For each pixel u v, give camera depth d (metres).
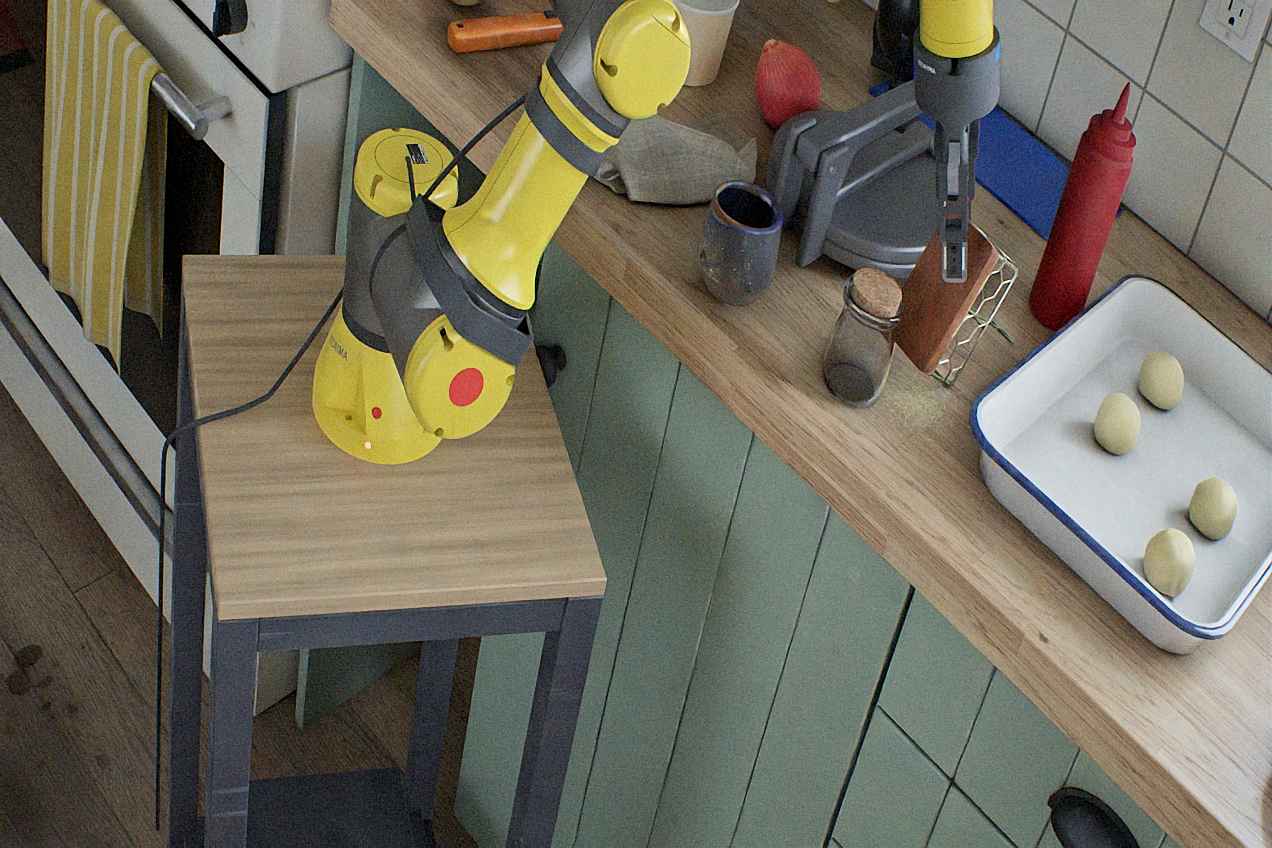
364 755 2.215
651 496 1.577
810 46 1.824
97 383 2.159
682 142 1.550
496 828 1.926
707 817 1.640
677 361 1.500
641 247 1.470
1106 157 1.459
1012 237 1.650
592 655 1.705
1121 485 1.405
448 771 2.233
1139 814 1.257
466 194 1.969
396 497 1.367
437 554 1.334
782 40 1.817
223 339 1.447
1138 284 1.562
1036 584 1.289
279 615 1.267
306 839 1.786
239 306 1.483
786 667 1.502
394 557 1.320
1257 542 1.399
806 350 1.426
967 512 1.329
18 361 2.369
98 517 2.296
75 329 2.168
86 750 2.099
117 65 1.767
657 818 1.699
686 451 1.522
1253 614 1.332
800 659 1.486
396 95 1.788
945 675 1.366
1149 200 1.734
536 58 1.654
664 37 1.155
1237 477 1.460
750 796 1.584
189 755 1.808
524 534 1.375
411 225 1.264
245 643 1.270
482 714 1.882
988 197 1.693
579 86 1.173
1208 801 1.169
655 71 1.167
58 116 1.878
